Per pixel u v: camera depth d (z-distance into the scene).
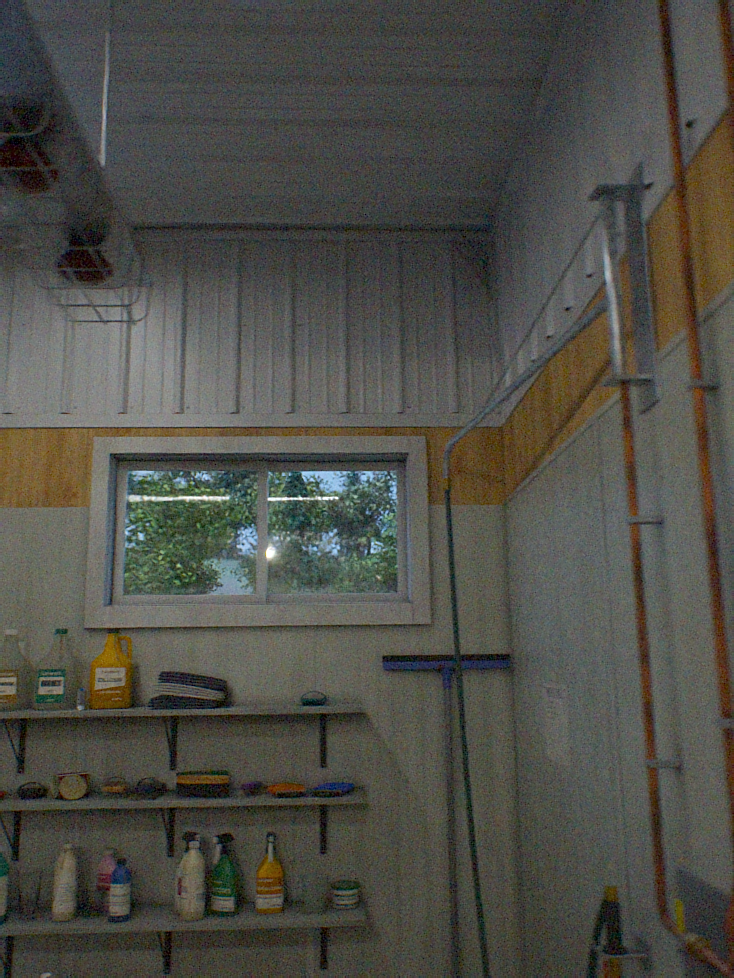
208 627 3.469
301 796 3.148
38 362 3.655
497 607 3.532
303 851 3.322
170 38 2.651
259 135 3.139
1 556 3.490
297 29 2.609
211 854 3.306
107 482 3.544
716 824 1.624
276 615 3.469
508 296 3.538
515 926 3.301
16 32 1.283
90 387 3.643
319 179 3.435
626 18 2.097
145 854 3.296
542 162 2.929
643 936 2.012
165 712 3.140
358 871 3.316
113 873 3.072
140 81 2.817
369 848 3.334
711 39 1.635
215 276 3.761
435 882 3.320
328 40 2.668
